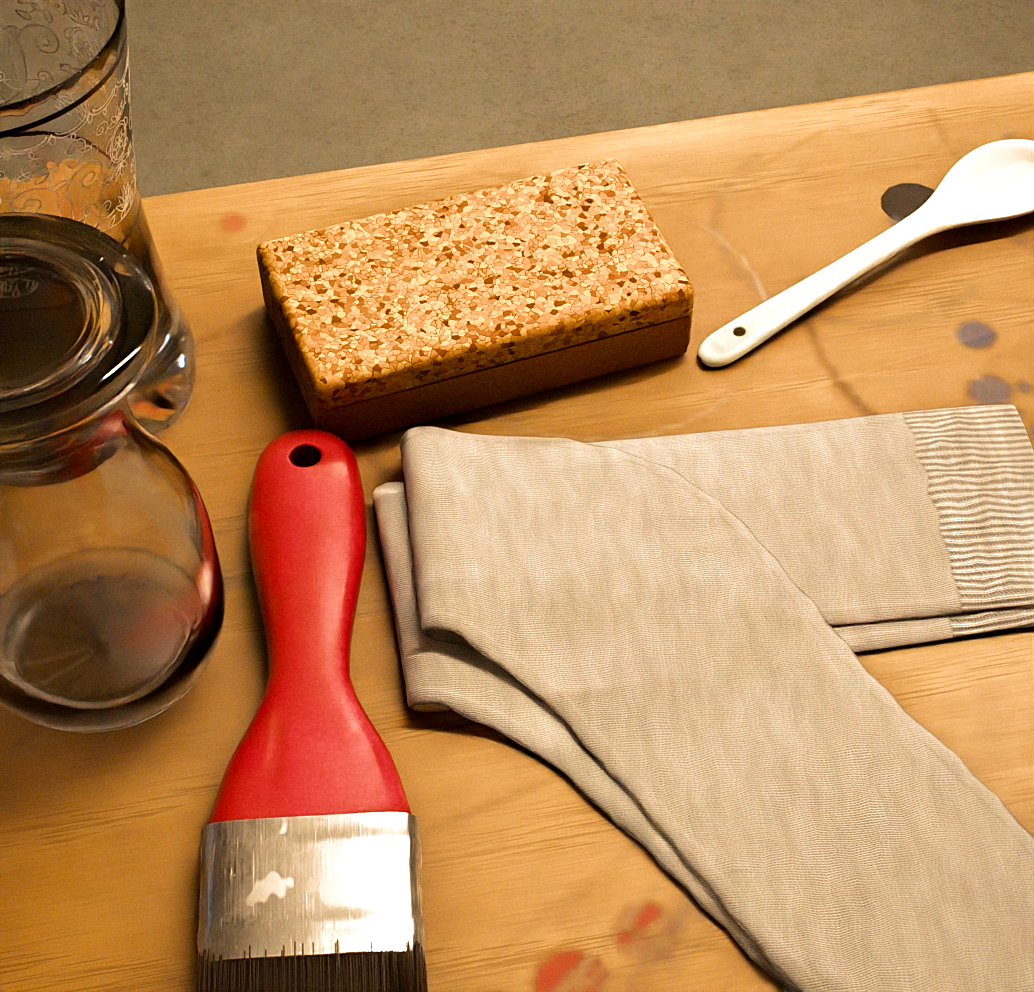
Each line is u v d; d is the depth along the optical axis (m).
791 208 0.642
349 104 1.988
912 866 0.497
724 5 2.074
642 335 0.589
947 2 2.073
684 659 0.532
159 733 0.528
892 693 0.533
